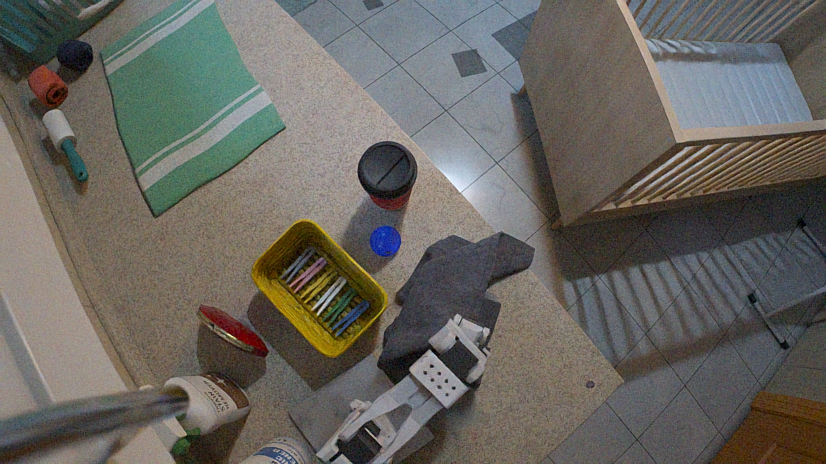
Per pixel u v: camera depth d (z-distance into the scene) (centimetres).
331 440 41.9
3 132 19.6
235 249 71.6
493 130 173.9
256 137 75.6
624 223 165.6
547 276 161.0
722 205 167.7
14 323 12.9
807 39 132.3
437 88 178.0
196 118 76.8
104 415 9.2
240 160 74.6
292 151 75.5
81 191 74.2
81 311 17.5
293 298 69.5
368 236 72.2
